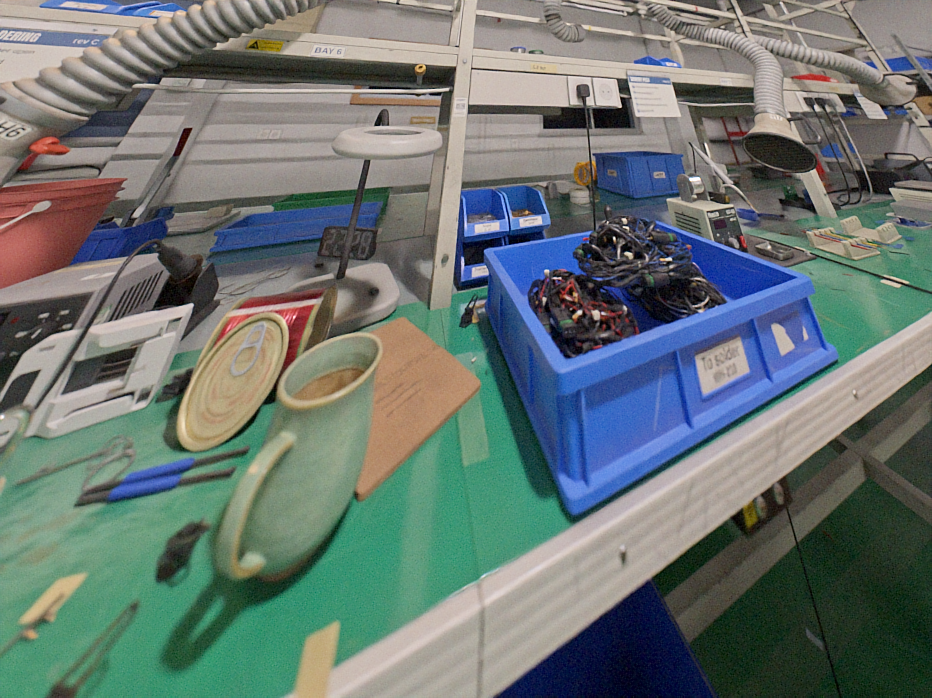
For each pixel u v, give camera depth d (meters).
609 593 0.195
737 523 0.254
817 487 0.717
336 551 0.198
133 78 0.391
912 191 1.007
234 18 0.457
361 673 0.153
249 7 0.472
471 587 0.183
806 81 1.245
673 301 0.425
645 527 0.216
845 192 1.261
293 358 0.316
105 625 0.170
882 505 0.804
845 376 0.334
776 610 0.631
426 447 0.263
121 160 1.898
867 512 0.790
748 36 1.238
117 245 0.652
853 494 0.829
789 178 1.612
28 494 0.232
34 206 0.468
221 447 0.265
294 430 0.208
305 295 0.363
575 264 0.536
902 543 0.731
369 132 0.484
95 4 0.522
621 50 4.490
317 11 2.960
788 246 0.687
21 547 0.202
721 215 0.664
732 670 0.562
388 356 0.362
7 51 0.420
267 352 0.314
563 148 3.364
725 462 0.253
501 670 0.168
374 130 0.495
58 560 0.196
